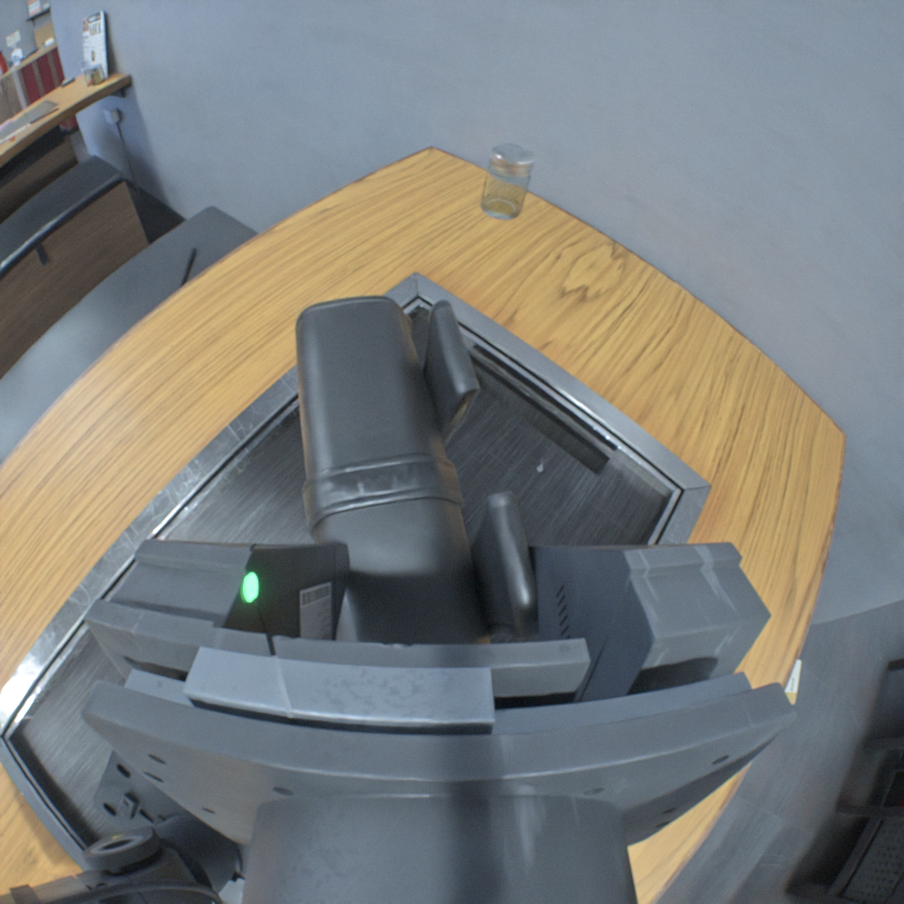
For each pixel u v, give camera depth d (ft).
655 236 1.551
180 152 3.357
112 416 1.073
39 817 0.500
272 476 1.115
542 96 1.365
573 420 1.276
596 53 1.090
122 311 2.298
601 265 1.569
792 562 1.129
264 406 1.137
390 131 1.941
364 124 1.990
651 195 1.427
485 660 0.179
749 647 0.213
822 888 1.781
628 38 0.971
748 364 1.468
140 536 0.939
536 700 0.191
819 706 2.948
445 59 1.437
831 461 1.335
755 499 1.210
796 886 1.840
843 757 2.649
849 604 1.948
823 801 2.420
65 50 2.941
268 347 1.230
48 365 2.066
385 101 1.794
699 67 0.908
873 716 2.850
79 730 0.719
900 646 3.257
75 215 2.936
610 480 1.227
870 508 1.516
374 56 1.585
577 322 1.411
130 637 0.174
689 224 1.408
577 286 1.492
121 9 1.866
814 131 0.798
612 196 1.543
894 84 0.442
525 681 0.182
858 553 1.712
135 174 4.544
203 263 2.525
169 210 4.621
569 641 0.187
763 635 1.018
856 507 1.587
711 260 1.451
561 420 1.292
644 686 0.220
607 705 0.172
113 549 0.910
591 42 1.062
